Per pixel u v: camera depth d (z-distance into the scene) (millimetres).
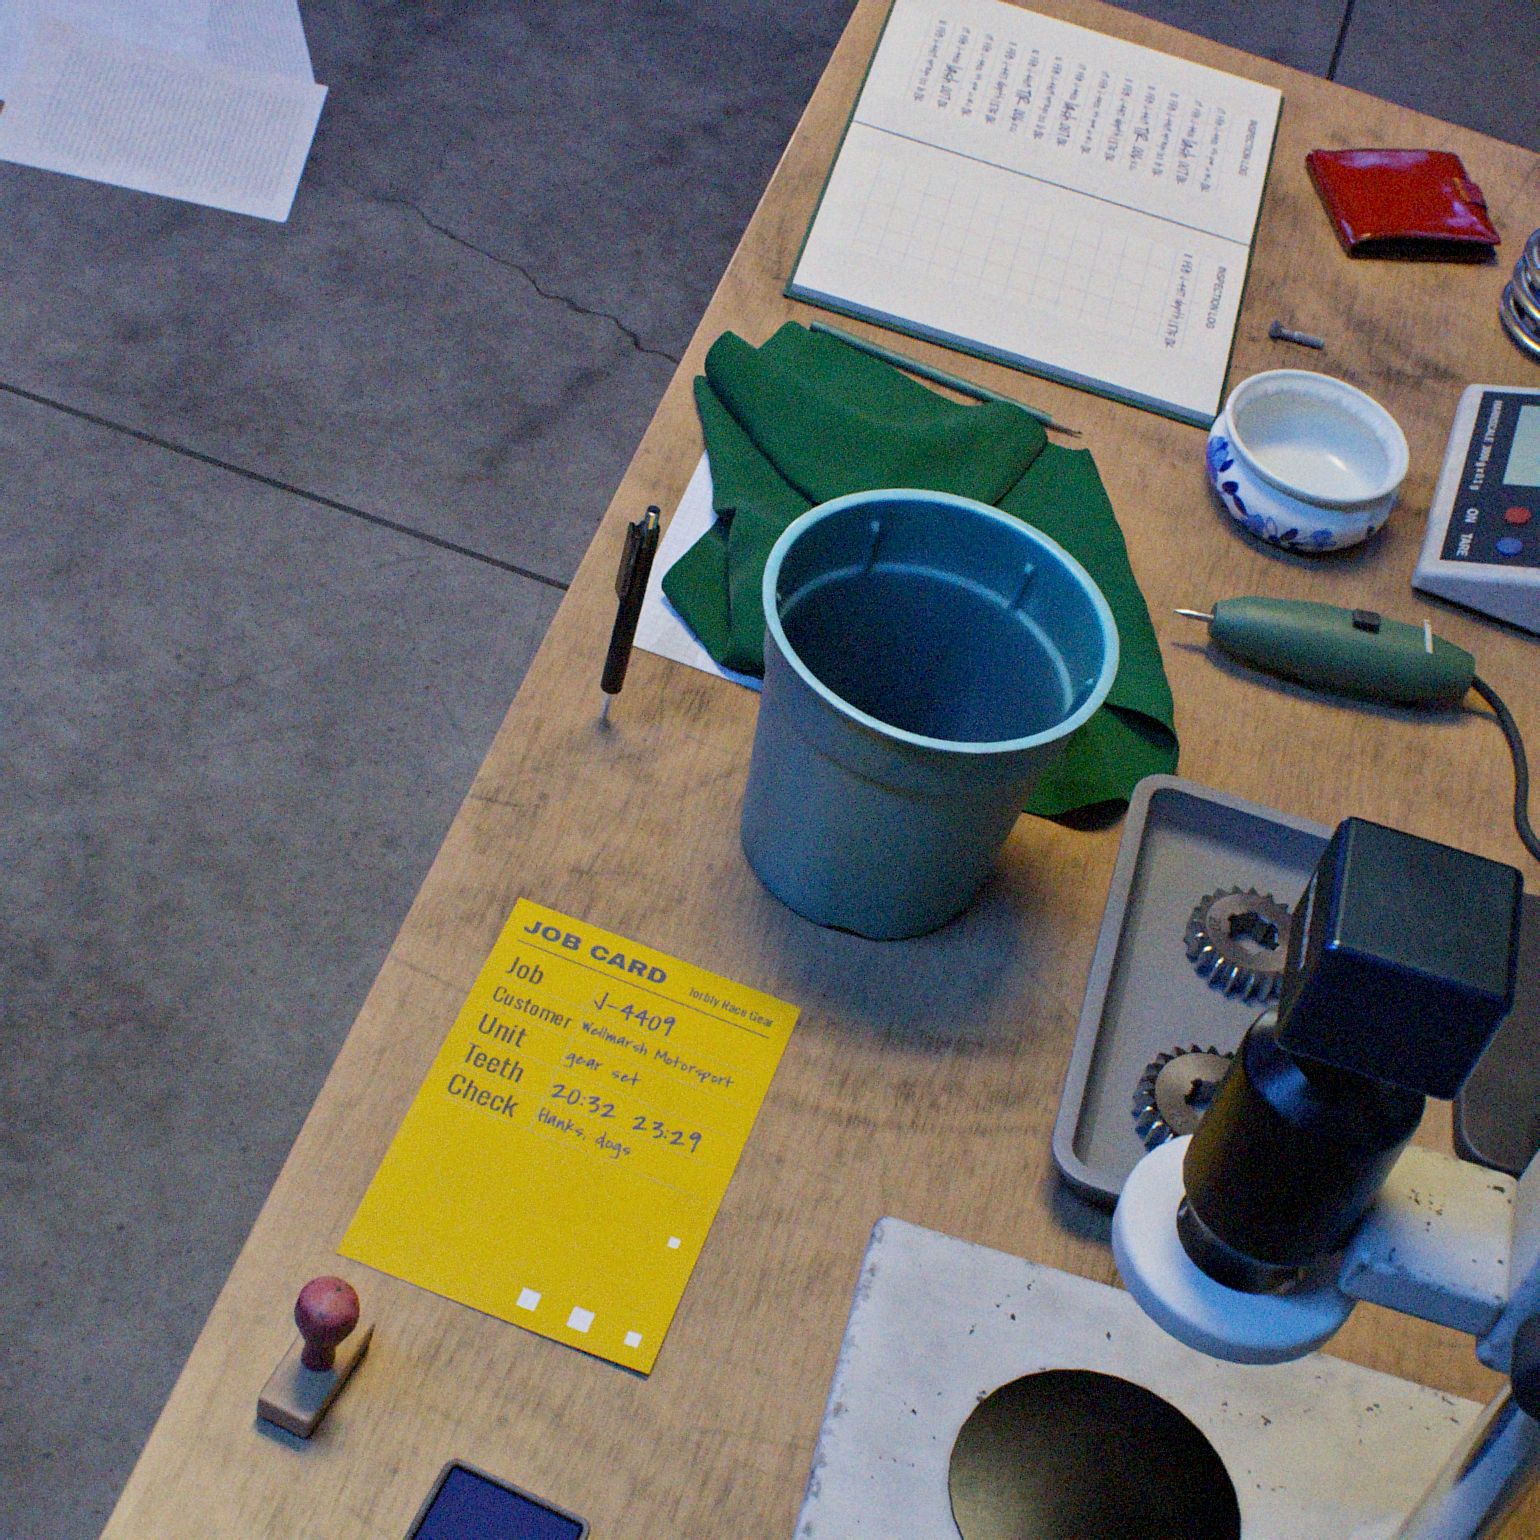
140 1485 1255
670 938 1495
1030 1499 1306
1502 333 1945
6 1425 2103
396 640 2644
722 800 1559
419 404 2840
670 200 3108
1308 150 2032
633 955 1482
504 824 1520
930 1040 1487
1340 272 1952
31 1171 2235
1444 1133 1514
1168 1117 1459
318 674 2601
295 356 2848
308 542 2698
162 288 2871
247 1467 1270
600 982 1468
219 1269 2214
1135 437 1808
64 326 2812
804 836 1478
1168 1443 1338
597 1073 1433
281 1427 1285
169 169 2982
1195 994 1534
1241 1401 1362
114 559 2639
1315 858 1593
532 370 2902
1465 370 1913
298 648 2616
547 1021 1447
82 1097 2285
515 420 2853
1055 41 2035
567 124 3154
